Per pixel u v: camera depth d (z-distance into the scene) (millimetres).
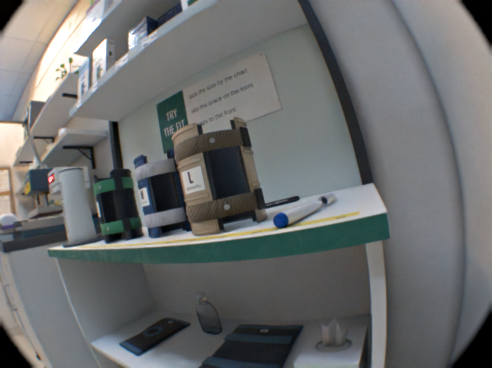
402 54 522
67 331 645
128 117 992
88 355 672
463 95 335
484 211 332
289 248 261
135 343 633
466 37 232
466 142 383
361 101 595
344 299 615
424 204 527
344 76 610
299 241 255
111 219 582
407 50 512
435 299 498
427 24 362
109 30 788
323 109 629
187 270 871
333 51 616
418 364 496
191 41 619
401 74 532
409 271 546
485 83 232
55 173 840
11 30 1256
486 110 258
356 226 227
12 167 1689
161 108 889
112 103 842
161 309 967
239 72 732
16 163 1638
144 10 752
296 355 498
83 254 488
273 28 632
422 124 519
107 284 811
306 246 252
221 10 512
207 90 789
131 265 942
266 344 557
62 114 1239
